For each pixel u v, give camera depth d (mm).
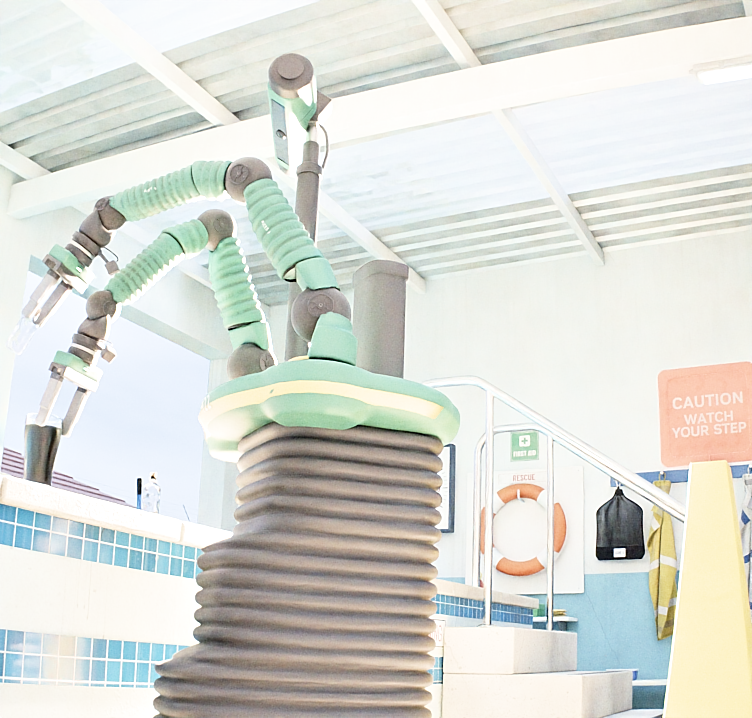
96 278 6157
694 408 2409
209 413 1856
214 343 7300
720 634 2140
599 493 6178
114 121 5070
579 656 5924
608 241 6467
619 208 6047
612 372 6369
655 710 3825
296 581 1682
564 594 6086
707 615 2171
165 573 2127
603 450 6248
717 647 2131
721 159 5347
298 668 1667
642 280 6454
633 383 6285
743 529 5641
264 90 4809
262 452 1805
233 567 1691
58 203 5334
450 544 6525
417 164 5530
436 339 7014
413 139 5264
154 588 2090
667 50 3894
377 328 1985
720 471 2288
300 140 2121
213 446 2018
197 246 2072
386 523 1762
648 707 5638
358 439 1792
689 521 2278
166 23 4263
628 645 5810
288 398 1664
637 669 5539
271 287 7344
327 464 1744
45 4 4134
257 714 1609
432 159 5488
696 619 2179
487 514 3582
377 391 1699
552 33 4349
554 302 6693
